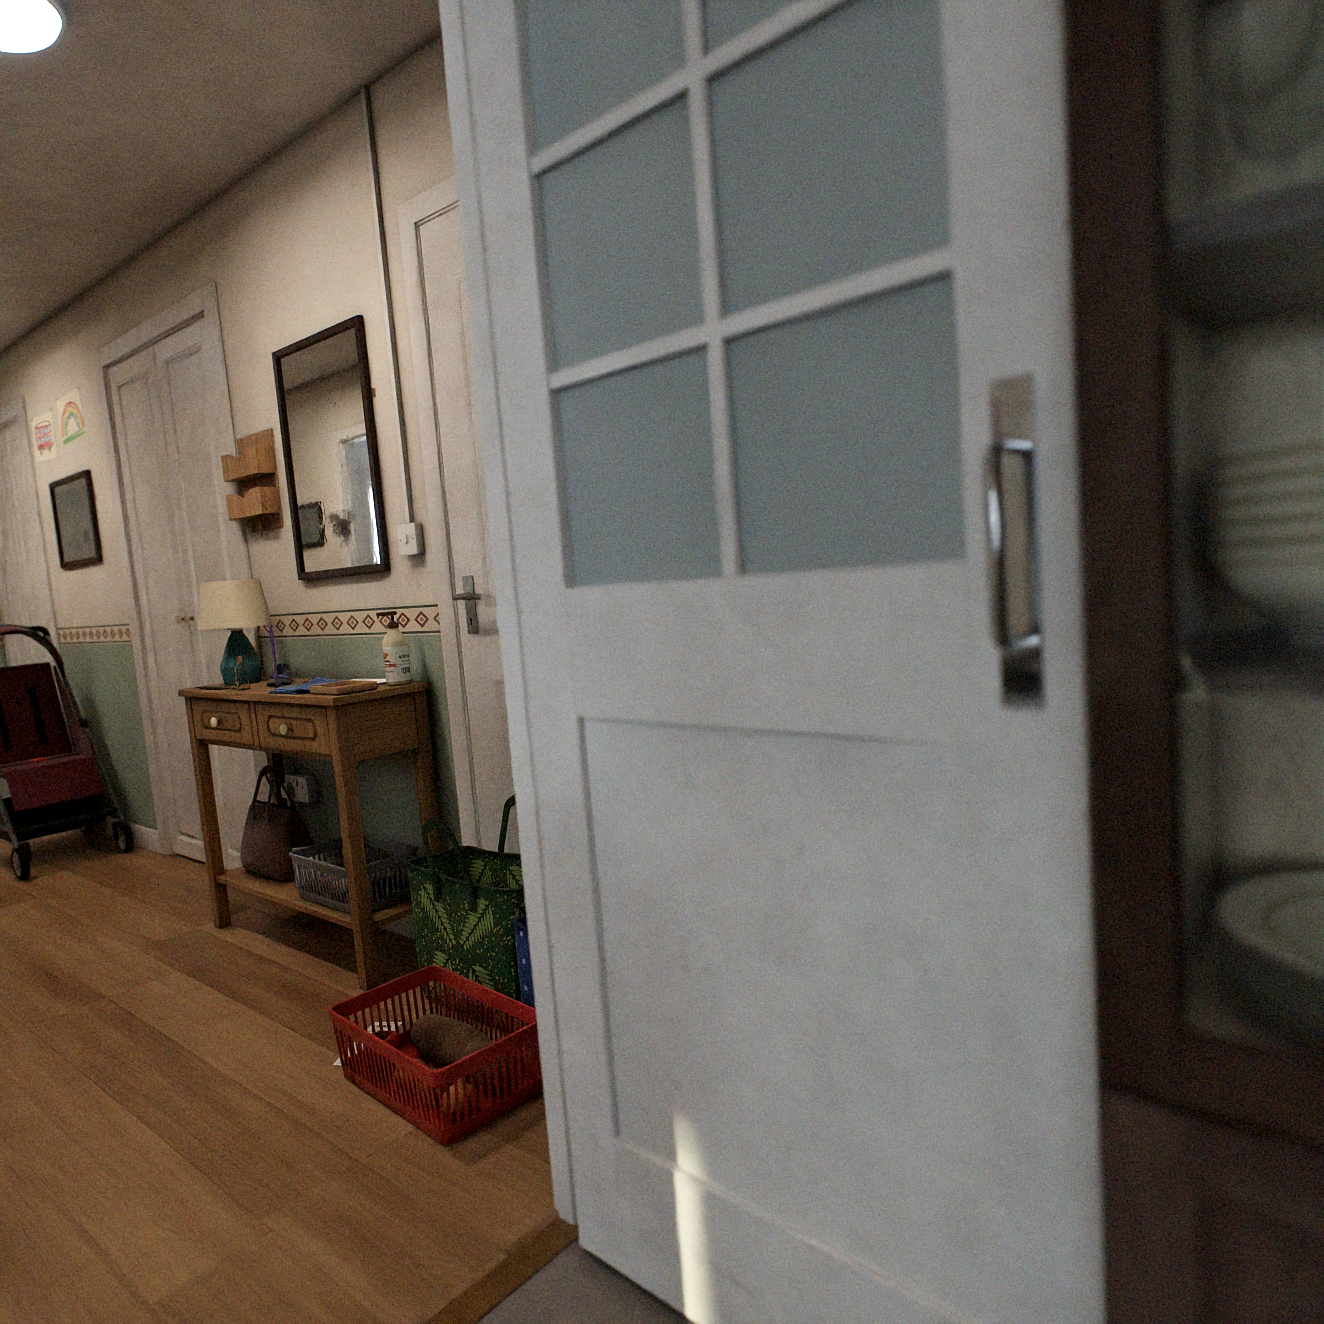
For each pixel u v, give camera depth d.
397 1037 2.014
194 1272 1.464
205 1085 2.037
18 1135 1.896
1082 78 0.584
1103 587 0.613
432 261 2.367
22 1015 2.476
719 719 1.106
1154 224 0.568
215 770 3.596
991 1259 0.958
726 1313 1.229
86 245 3.337
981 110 0.808
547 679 1.319
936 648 0.902
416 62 2.310
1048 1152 0.887
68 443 4.156
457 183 1.382
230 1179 1.695
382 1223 1.544
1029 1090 0.893
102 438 3.901
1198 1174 0.622
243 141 2.680
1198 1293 0.633
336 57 2.300
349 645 2.853
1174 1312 0.643
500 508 1.394
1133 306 0.581
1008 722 0.861
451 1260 1.446
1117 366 0.591
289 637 3.087
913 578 0.909
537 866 1.444
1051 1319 0.907
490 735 2.459
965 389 0.849
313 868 2.621
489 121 1.253
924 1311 1.010
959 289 0.841
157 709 3.889
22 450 4.525
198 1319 1.367
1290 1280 0.596
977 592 0.866
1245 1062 0.595
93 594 4.195
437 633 2.552
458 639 2.494
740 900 1.135
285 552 3.034
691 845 1.181
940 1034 0.966
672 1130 1.275
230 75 2.342
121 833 4.082
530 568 1.314
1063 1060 0.866
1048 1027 0.872
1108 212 0.584
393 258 2.469
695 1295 1.268
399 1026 2.243
